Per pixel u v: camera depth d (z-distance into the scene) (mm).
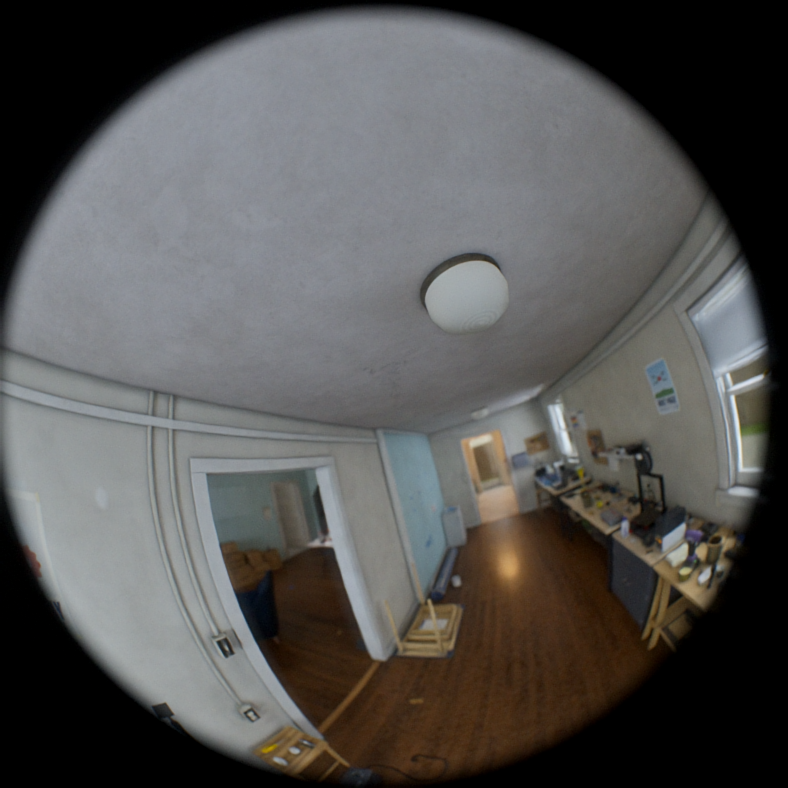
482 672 837
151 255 284
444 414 3198
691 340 497
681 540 408
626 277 683
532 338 1275
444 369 1462
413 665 1139
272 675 540
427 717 501
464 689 709
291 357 898
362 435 2599
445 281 597
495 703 467
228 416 1157
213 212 284
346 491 1956
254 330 674
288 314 658
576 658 511
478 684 718
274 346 793
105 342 389
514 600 1663
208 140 146
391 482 2716
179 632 372
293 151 234
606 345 1584
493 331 1085
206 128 123
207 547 735
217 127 132
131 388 648
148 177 136
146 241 248
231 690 318
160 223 236
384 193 364
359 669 1158
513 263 622
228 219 314
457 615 1772
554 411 3972
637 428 1310
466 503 4872
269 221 358
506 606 1620
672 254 415
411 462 3587
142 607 309
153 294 375
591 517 1533
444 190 369
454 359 1337
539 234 495
